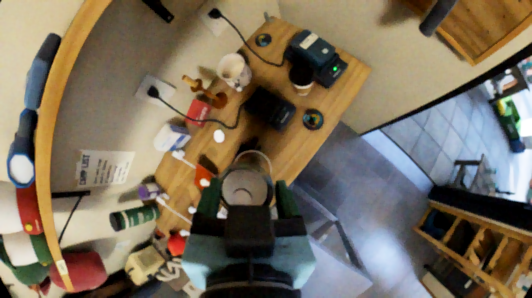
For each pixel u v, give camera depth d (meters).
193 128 0.545
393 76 0.439
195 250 0.093
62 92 0.060
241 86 0.490
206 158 0.523
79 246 0.294
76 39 0.050
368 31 0.362
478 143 0.838
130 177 0.465
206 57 0.457
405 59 0.338
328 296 0.408
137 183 0.514
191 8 0.298
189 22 0.325
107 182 0.372
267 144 0.484
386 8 0.250
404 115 0.554
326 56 0.383
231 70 0.516
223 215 0.478
